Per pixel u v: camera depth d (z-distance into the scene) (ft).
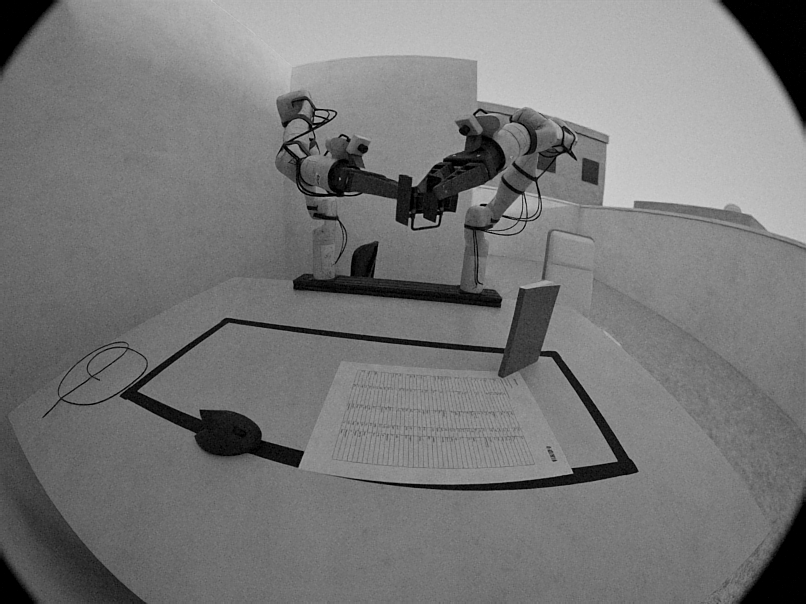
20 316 1.126
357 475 1.069
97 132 1.687
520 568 0.616
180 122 3.184
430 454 1.201
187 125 3.376
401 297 3.348
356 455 1.179
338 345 2.183
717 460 0.684
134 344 1.828
